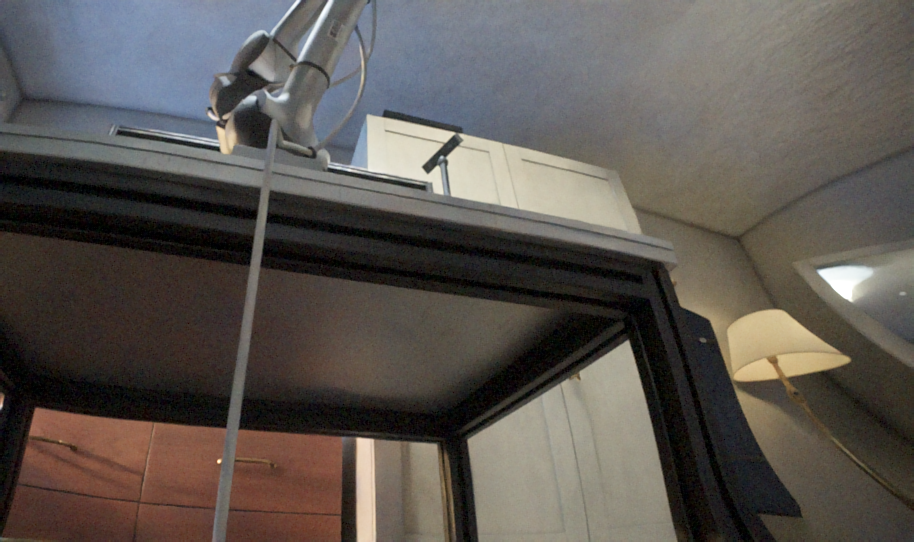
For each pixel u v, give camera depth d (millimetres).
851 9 2021
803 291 2797
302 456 1254
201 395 849
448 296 566
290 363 736
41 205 365
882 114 2443
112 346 688
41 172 379
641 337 488
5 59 2074
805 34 2057
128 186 393
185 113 2450
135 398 825
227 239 403
